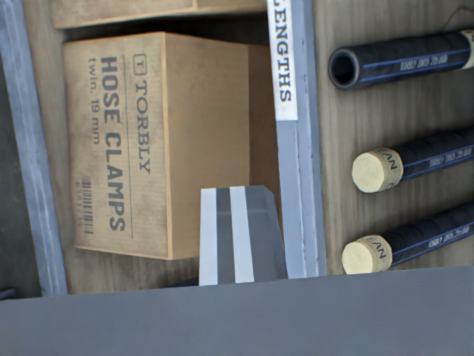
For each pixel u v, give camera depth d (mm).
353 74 593
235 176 817
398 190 699
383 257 639
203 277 138
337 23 608
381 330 105
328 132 617
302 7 566
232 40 998
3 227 975
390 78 628
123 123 780
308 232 611
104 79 787
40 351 103
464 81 758
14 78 798
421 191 727
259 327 106
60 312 110
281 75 591
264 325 106
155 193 766
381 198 681
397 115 683
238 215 160
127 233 801
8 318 109
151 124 755
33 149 808
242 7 729
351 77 616
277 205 870
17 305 111
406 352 101
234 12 779
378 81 618
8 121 964
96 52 788
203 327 106
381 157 629
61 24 803
